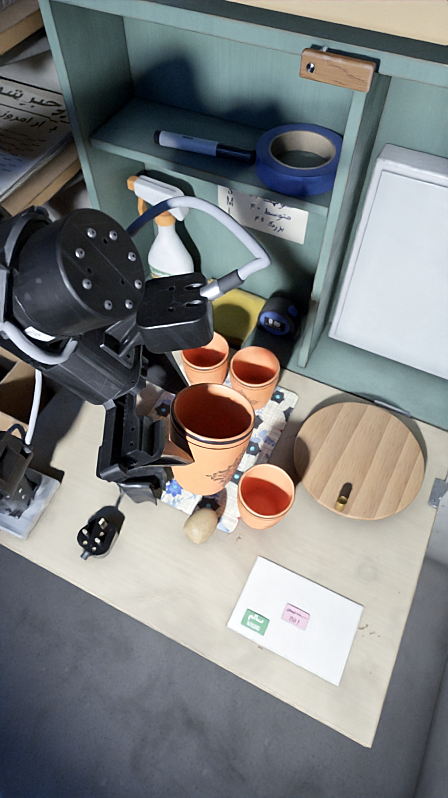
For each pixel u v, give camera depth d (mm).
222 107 683
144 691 1345
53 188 703
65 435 792
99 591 668
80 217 265
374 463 735
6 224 291
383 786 1235
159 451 348
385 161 601
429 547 1469
